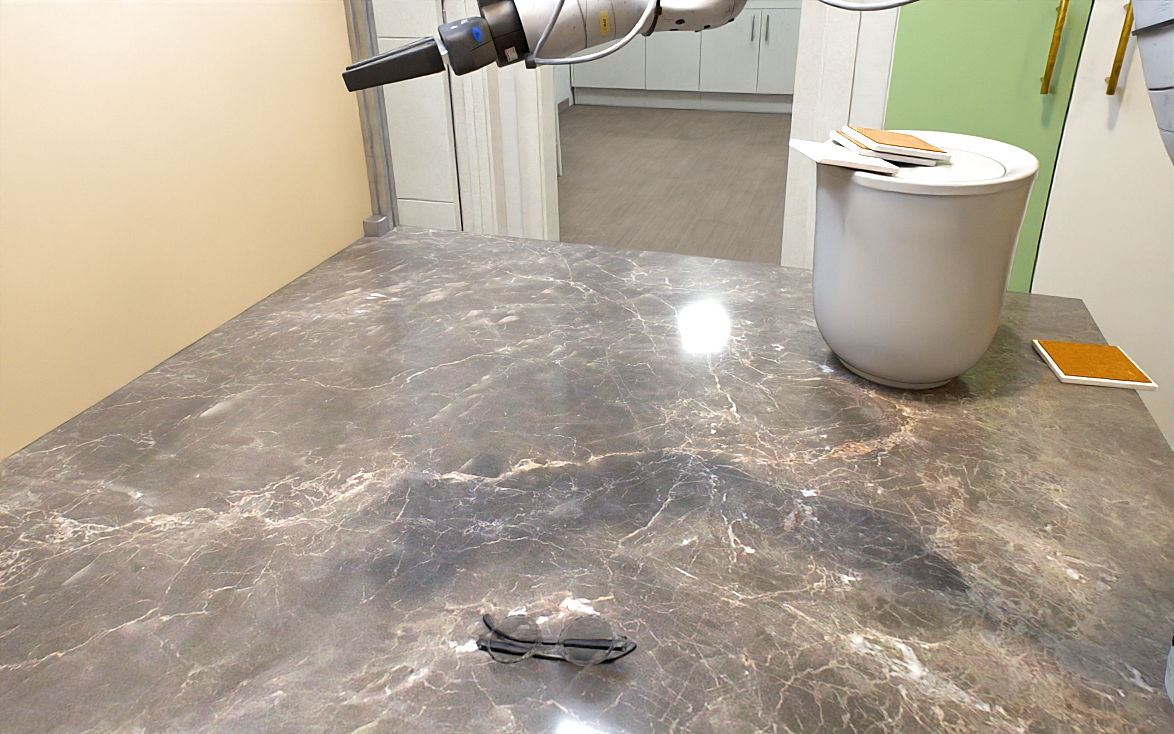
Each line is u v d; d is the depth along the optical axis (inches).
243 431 40.49
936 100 63.19
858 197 38.35
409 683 27.04
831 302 41.65
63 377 41.81
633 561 31.37
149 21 44.56
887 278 38.72
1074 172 61.60
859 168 38.02
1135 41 57.70
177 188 47.13
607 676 26.95
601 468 36.52
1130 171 60.38
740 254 126.90
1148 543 32.38
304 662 28.02
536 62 26.03
